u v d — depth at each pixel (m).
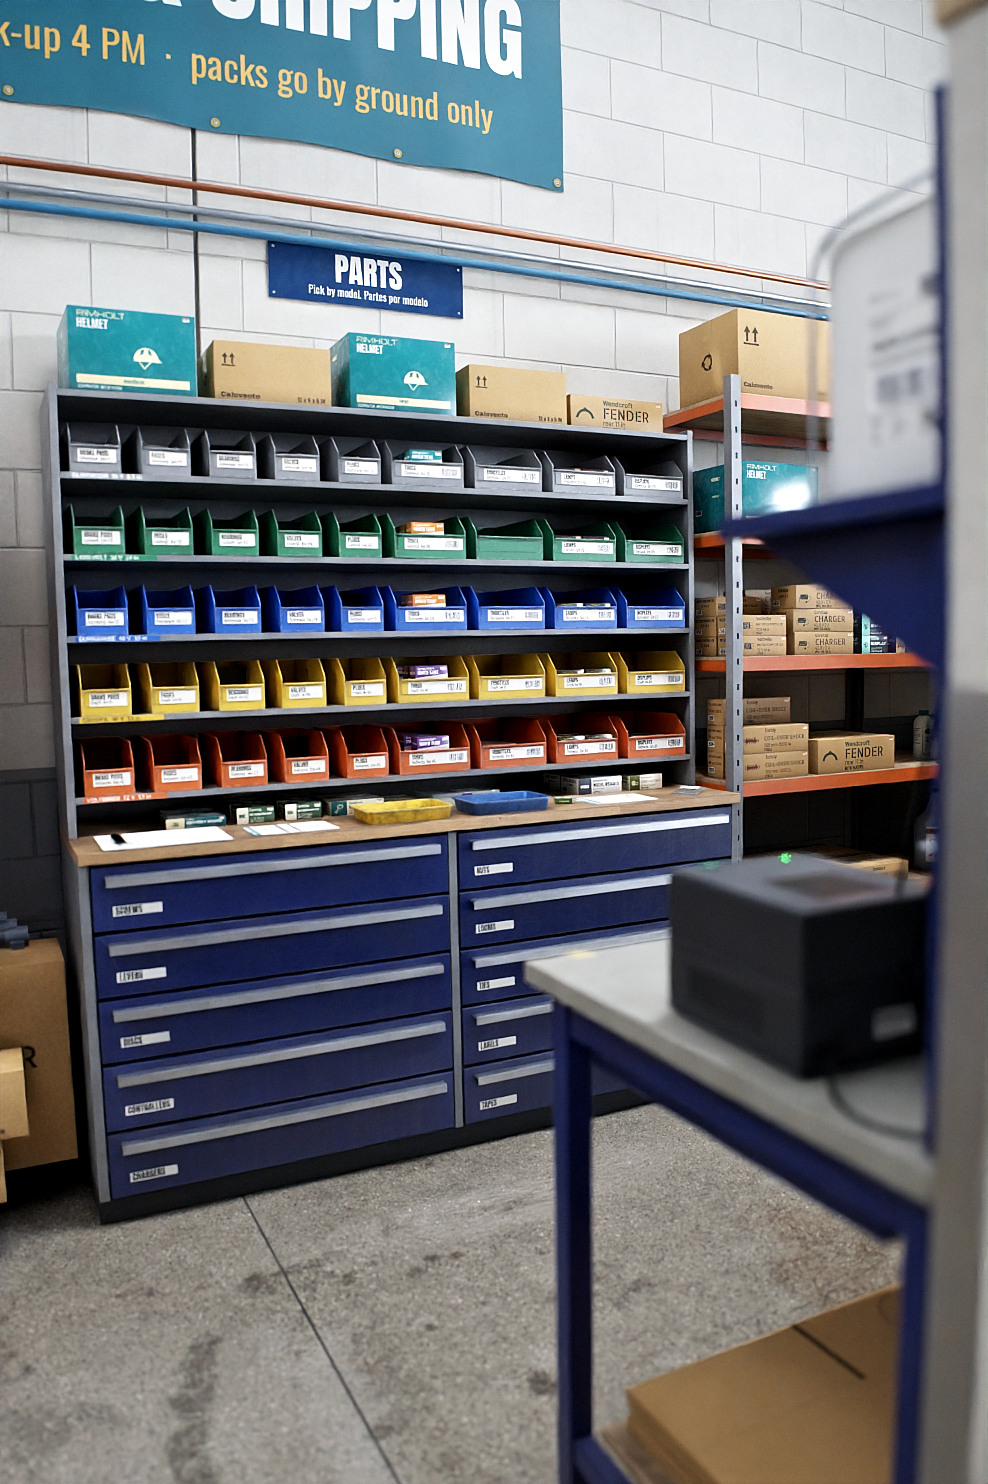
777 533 1.037
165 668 2.982
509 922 2.926
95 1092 2.493
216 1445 1.807
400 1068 2.817
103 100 2.818
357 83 3.108
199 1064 2.569
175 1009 2.531
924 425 0.988
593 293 3.500
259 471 2.930
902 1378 0.950
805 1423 1.431
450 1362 2.029
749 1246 2.409
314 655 3.171
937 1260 0.867
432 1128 2.869
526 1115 3.030
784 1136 1.092
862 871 1.248
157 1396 1.934
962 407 0.806
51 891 2.912
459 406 3.109
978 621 0.806
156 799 3.005
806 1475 1.336
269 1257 2.405
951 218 0.802
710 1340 2.075
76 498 2.860
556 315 3.448
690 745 3.402
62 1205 2.641
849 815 4.118
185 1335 2.119
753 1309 2.171
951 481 0.833
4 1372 1.997
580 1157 1.509
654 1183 2.715
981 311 0.785
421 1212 2.597
